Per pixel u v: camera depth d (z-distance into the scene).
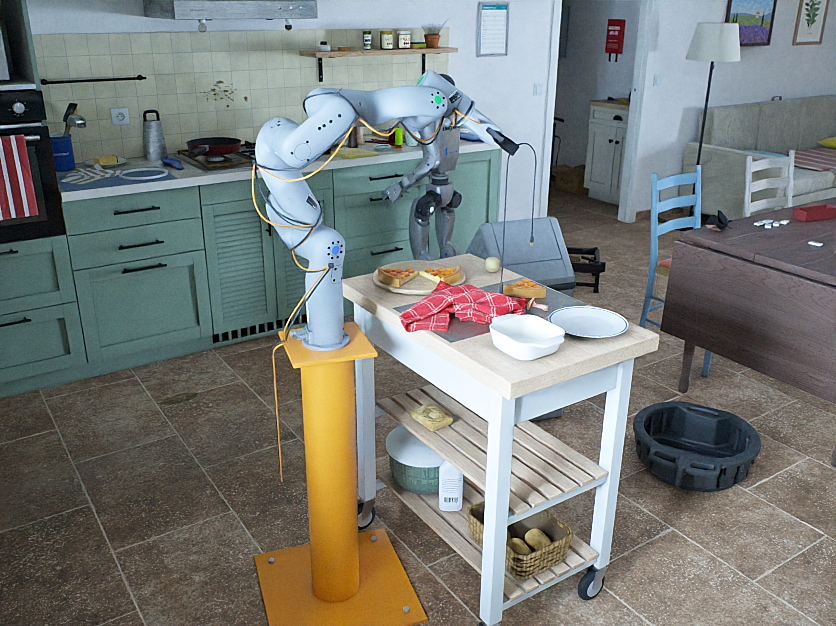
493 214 4.666
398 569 2.434
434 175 4.088
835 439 3.195
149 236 3.555
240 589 2.366
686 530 2.642
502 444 1.867
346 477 2.160
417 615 2.254
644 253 5.508
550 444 2.284
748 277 3.062
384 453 3.076
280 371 3.741
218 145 3.980
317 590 2.310
